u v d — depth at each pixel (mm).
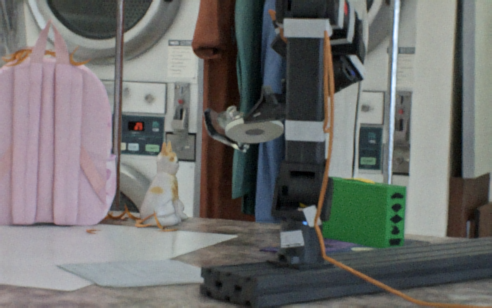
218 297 1765
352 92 3071
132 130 4735
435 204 4065
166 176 2585
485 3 4180
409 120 4380
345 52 2049
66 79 2453
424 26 4049
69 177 2464
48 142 2460
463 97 4019
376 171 4433
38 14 4791
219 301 1752
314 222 1801
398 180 4408
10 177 2458
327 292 1795
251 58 2784
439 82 4042
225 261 2117
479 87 4084
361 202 2355
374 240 2327
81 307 1673
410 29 4368
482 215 4198
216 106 2867
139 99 4706
